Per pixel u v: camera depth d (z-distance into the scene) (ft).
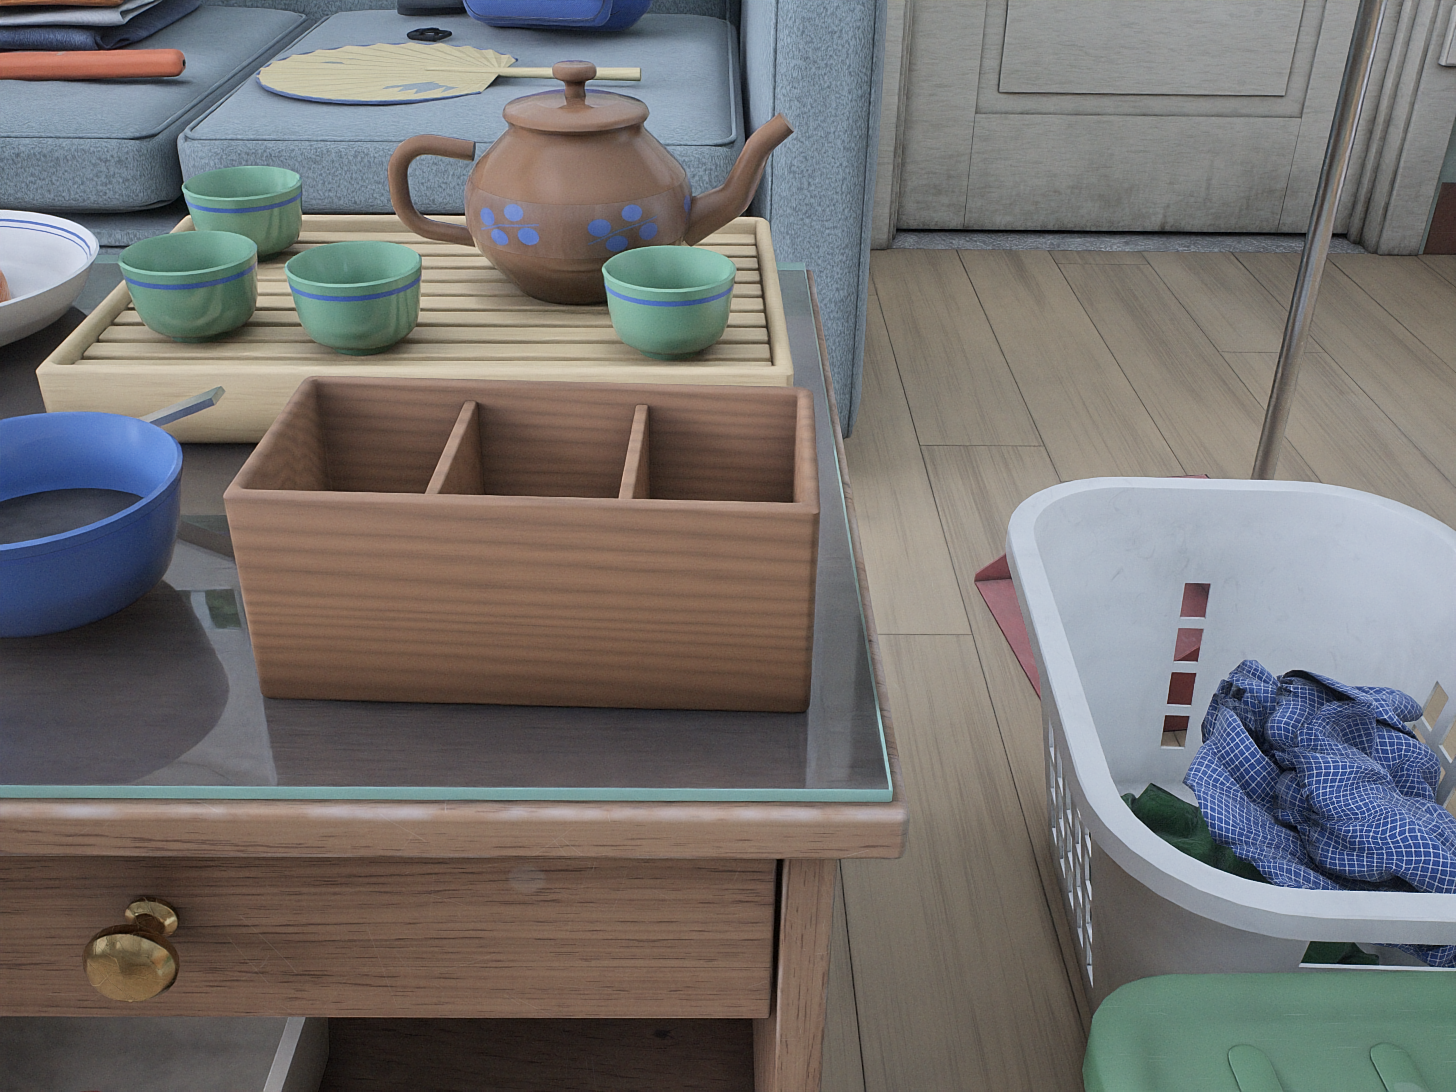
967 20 7.307
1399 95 7.386
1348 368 6.330
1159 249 7.707
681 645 1.629
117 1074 2.640
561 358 2.322
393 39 5.453
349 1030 2.747
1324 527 3.519
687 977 1.839
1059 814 3.337
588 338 2.385
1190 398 6.028
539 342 2.384
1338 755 2.896
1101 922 2.821
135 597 1.784
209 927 1.785
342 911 1.773
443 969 1.827
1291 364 3.951
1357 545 3.493
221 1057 2.676
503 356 2.318
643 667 1.646
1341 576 3.531
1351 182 7.757
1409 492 5.323
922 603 4.613
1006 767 3.901
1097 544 3.552
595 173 2.363
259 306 2.491
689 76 5.114
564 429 1.835
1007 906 3.447
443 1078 2.654
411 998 1.854
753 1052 2.695
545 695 1.670
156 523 1.756
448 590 1.598
